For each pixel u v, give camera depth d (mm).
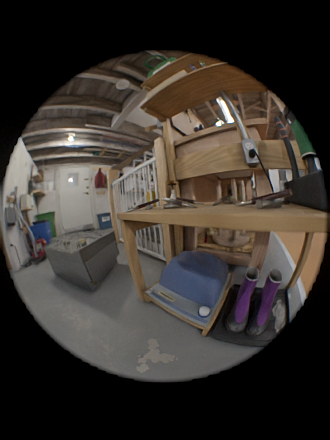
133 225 402
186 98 334
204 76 150
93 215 2323
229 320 209
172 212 205
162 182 595
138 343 185
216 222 139
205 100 329
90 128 933
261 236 378
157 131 1782
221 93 238
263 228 93
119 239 1344
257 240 395
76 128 776
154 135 1732
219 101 624
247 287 254
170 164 574
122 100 749
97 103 578
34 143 449
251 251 456
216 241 669
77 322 197
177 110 448
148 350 156
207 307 262
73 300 325
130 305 393
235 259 490
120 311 345
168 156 572
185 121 736
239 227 117
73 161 1708
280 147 178
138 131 1453
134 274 397
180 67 179
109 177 1205
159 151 567
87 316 259
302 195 89
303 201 87
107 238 679
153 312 354
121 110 838
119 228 1314
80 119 760
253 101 464
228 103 241
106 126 1028
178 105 400
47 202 1387
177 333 234
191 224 169
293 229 59
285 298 144
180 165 551
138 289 415
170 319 310
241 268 541
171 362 101
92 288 452
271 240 734
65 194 1744
